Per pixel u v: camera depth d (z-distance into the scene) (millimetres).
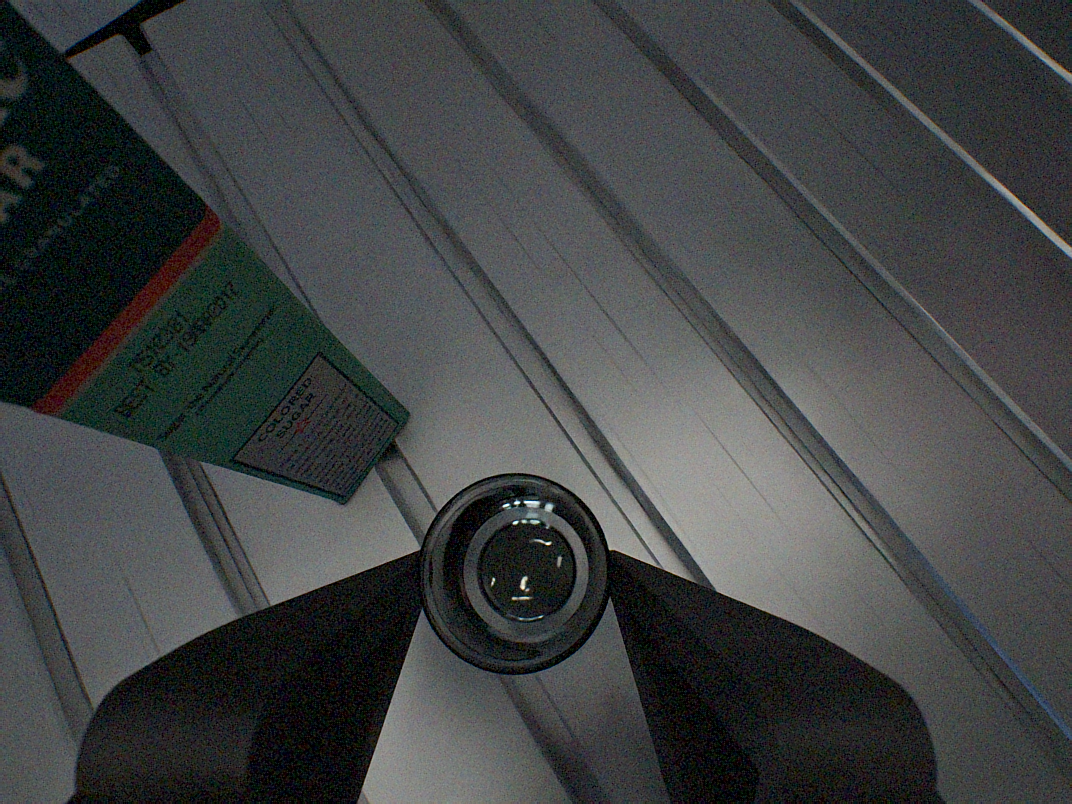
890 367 190
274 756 68
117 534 185
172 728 63
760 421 187
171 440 99
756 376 197
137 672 69
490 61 242
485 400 193
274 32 242
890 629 168
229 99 233
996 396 188
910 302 198
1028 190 207
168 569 181
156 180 72
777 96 223
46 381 74
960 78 222
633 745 162
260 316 101
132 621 177
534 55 233
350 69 235
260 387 112
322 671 80
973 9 235
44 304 68
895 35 229
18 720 170
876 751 64
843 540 175
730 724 75
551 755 165
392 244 211
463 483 185
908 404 187
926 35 229
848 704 67
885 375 190
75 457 193
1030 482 178
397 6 244
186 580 180
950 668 164
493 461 187
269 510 185
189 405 98
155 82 253
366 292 206
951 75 223
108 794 61
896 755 64
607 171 216
